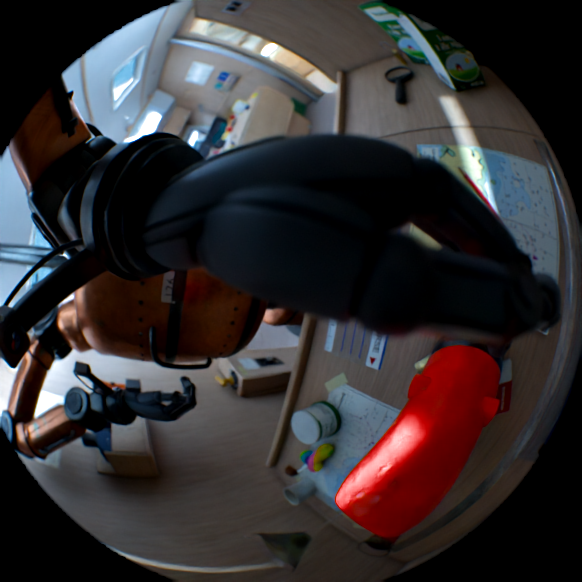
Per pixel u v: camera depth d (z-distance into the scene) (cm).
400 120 20.2
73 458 13.4
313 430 24.5
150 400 21.0
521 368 7.4
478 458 7.5
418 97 15.7
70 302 25.8
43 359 18.2
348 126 29.7
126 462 20.8
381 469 5.9
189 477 28.8
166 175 5.3
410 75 14.0
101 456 20.4
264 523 19.9
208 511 20.3
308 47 20.6
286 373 84.7
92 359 57.5
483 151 10.0
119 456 20.0
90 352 61.2
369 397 23.8
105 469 17.6
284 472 34.5
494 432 7.5
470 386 6.5
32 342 16.4
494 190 10.4
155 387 60.9
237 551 10.6
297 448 32.9
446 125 13.7
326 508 22.4
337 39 15.4
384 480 5.1
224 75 123.9
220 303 30.5
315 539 15.1
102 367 56.5
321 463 26.4
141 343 25.7
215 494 26.0
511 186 8.0
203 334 30.8
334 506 21.3
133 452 23.0
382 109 22.6
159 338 26.8
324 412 26.9
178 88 136.1
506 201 9.3
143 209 5.0
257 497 27.7
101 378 50.1
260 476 35.0
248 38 131.5
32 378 12.7
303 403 33.9
